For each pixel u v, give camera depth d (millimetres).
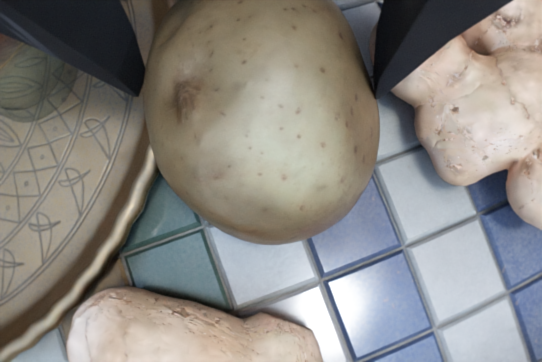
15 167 179
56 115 184
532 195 144
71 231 173
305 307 169
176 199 178
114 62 120
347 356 166
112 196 175
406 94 165
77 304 152
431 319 169
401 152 184
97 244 162
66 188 177
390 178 179
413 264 173
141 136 180
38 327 147
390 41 103
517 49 155
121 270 173
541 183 143
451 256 172
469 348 164
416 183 179
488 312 167
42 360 163
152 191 179
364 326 167
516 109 144
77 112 184
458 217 175
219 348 134
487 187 179
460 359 163
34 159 180
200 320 140
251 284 171
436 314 167
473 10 76
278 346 137
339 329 168
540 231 174
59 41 99
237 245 174
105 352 130
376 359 164
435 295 169
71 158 180
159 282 171
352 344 165
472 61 154
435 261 172
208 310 147
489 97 148
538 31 154
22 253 171
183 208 177
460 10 77
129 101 185
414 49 95
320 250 173
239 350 135
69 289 151
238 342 137
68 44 101
